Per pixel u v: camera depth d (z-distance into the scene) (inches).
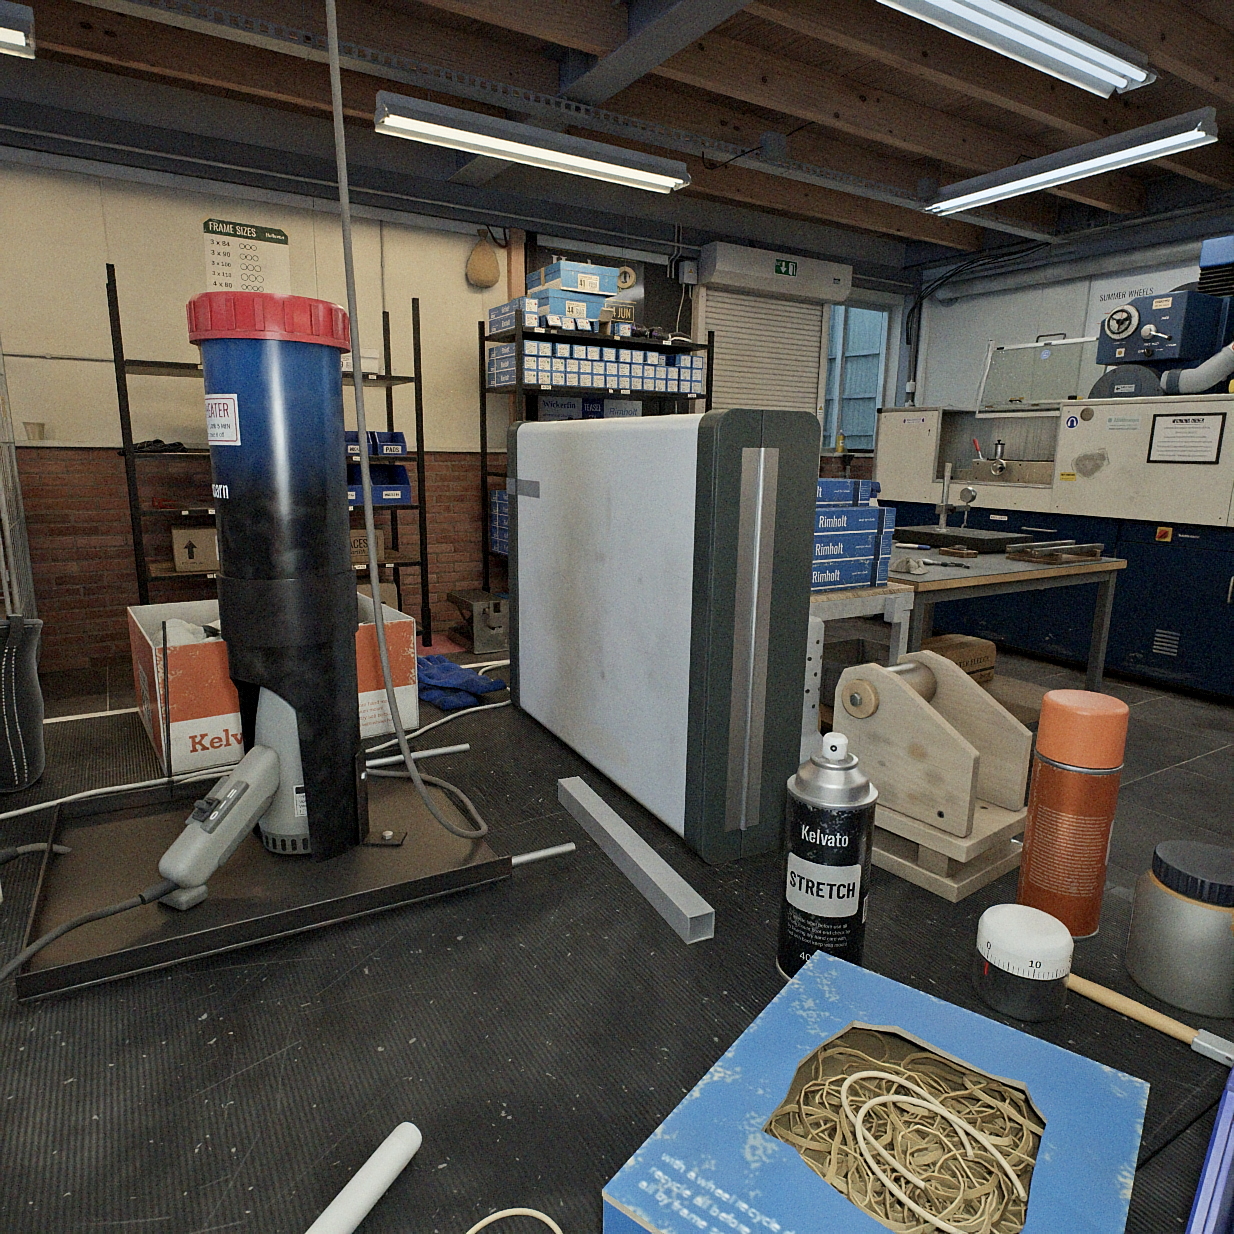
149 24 135.32
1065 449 174.00
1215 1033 22.39
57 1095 19.60
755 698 30.30
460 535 204.82
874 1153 15.58
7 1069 20.38
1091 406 168.59
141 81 159.93
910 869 29.91
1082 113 155.01
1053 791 26.03
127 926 25.37
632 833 31.29
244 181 168.93
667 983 24.09
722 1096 16.25
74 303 160.57
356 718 30.23
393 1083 20.15
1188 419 153.64
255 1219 16.56
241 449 26.16
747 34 138.37
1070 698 26.15
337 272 184.36
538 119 153.08
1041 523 181.43
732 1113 15.83
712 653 29.07
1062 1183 14.42
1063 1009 22.94
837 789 22.63
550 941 26.04
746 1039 17.83
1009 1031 18.22
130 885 27.71
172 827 31.90
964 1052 17.54
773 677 30.57
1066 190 193.65
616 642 35.86
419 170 189.78
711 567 28.48
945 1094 16.96
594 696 38.39
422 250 193.14
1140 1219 16.89
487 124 142.85
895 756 30.34
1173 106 163.91
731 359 243.52
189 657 37.91
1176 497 156.71
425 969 24.54
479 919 27.18
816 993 19.36
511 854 31.54
